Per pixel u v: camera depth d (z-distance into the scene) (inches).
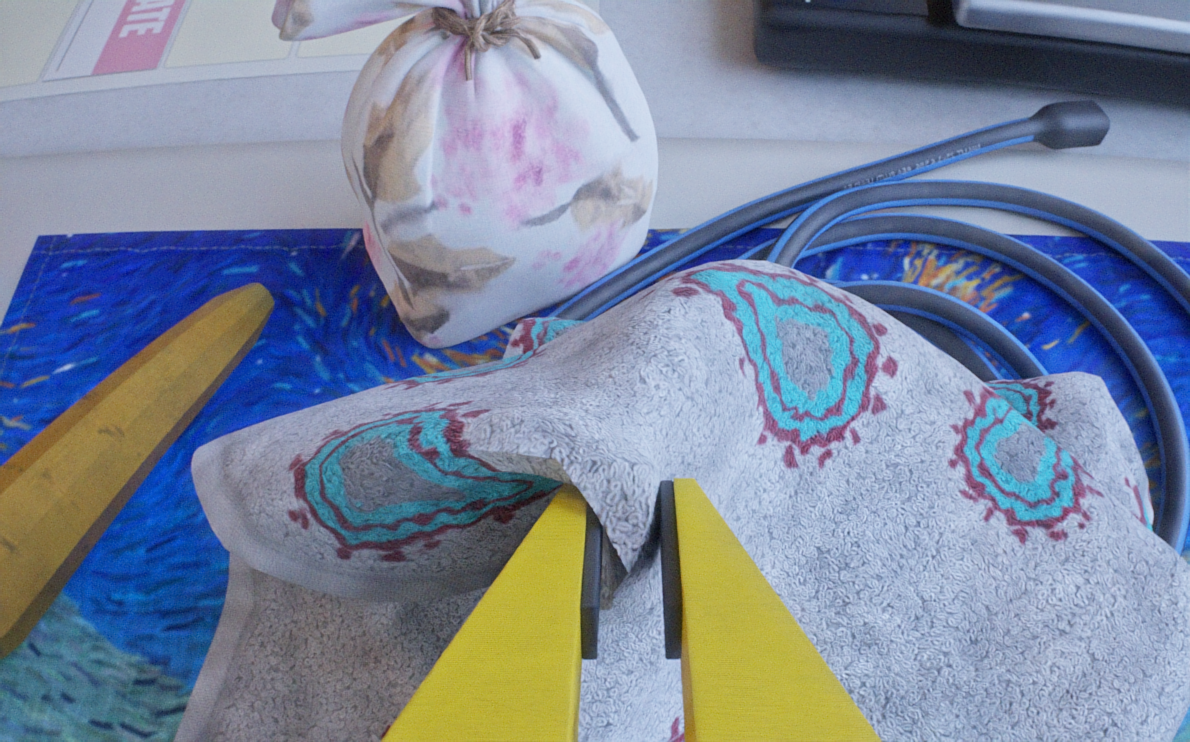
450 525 6.59
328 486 6.41
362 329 11.08
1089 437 8.95
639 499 5.53
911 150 12.21
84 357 10.85
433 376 7.96
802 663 4.37
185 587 9.54
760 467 7.65
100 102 13.66
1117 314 10.99
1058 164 12.62
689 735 4.36
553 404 6.04
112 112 13.54
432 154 9.04
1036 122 12.38
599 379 6.37
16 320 11.11
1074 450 8.92
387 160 9.00
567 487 5.93
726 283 7.30
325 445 6.64
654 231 11.83
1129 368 10.84
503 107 8.92
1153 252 11.47
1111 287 11.59
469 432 5.91
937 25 12.86
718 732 3.94
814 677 4.28
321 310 11.20
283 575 6.99
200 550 9.74
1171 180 12.57
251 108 13.53
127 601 9.44
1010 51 12.99
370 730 8.32
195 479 7.60
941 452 8.17
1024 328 11.25
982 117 13.64
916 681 7.75
